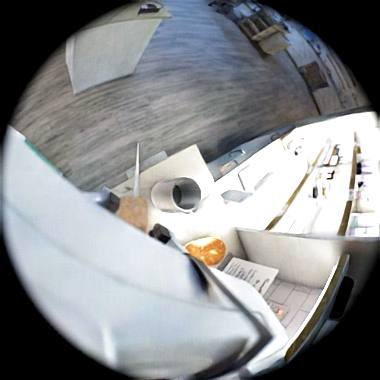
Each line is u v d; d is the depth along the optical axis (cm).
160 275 6.3
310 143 126.3
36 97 87.9
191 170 58.2
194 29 177.9
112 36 69.5
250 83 221.0
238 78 208.3
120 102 131.2
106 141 125.6
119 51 90.9
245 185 90.9
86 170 117.1
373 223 36.0
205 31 188.1
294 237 45.2
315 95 361.0
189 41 171.6
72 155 111.1
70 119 109.0
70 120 109.1
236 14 248.3
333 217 70.8
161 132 149.8
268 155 94.1
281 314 43.4
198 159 59.7
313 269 43.2
